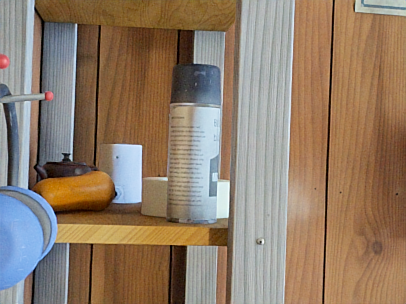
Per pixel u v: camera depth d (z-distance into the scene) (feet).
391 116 4.881
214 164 2.858
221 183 3.105
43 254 2.130
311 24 4.821
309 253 4.814
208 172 2.832
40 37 4.398
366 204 4.860
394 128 4.883
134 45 4.689
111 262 4.668
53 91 4.440
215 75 2.854
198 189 2.812
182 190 2.816
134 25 4.447
